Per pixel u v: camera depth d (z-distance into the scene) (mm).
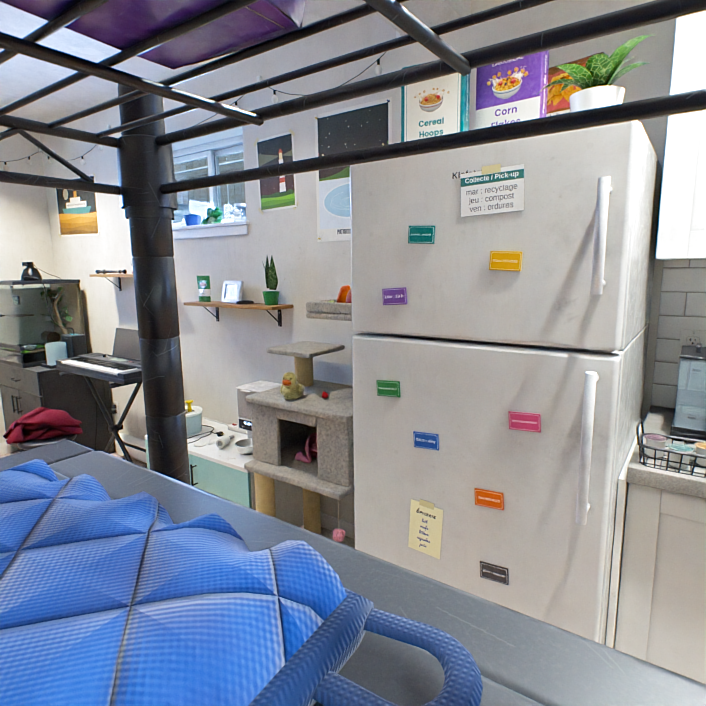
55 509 111
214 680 71
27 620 76
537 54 1317
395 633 90
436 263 1257
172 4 145
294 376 2097
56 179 263
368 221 1355
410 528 1418
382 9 133
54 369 3389
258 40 170
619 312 1035
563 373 1116
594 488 1113
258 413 2184
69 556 93
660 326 1627
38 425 2767
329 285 2401
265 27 159
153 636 73
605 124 157
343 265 2336
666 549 1200
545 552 1199
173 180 299
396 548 1459
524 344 1169
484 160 1151
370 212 1348
